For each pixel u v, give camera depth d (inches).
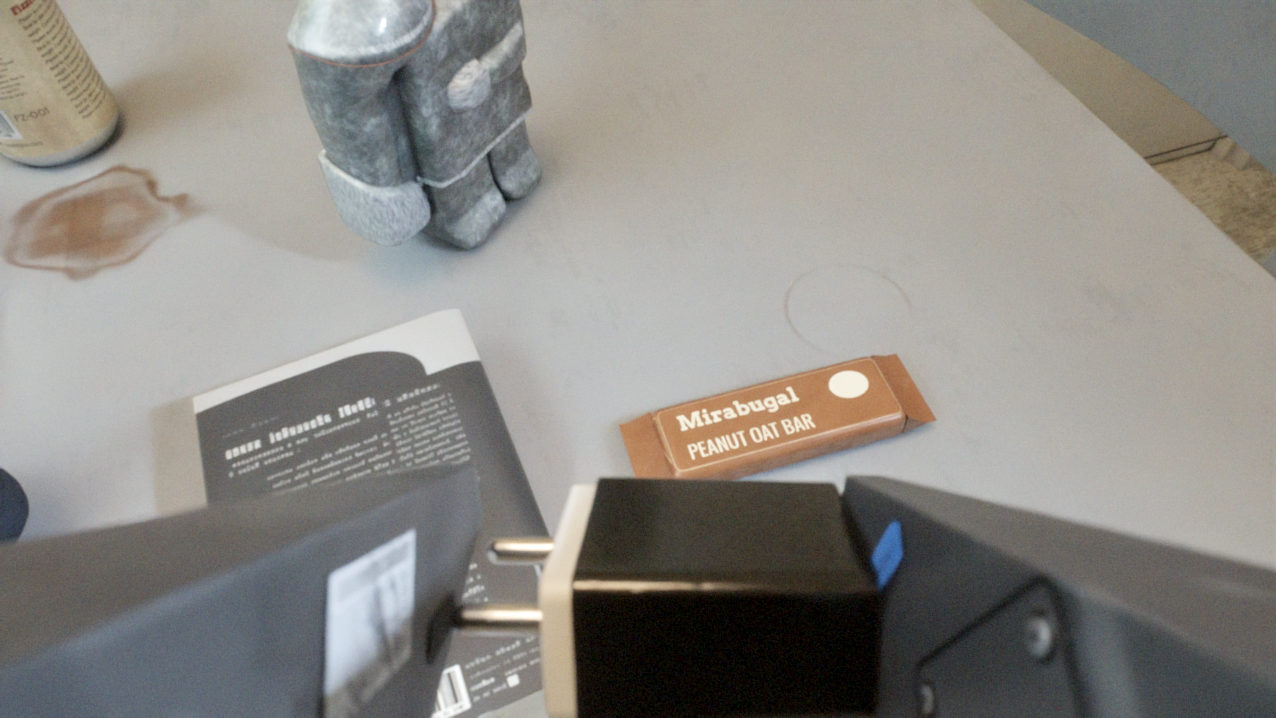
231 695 2.06
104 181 18.28
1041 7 29.84
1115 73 52.25
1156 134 58.37
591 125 19.02
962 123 18.72
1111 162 17.80
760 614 3.77
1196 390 14.24
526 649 10.64
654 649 3.81
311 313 15.81
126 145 19.01
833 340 15.09
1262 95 24.12
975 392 14.33
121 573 1.98
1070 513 12.92
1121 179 17.47
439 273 16.35
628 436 13.57
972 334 15.09
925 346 14.96
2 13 16.00
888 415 13.35
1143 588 2.07
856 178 17.70
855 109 19.12
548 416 14.26
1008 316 15.32
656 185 17.73
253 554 2.22
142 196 17.95
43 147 17.89
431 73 13.58
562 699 3.93
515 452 12.50
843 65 20.16
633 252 16.56
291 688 2.40
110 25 22.09
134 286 16.35
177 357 15.25
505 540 4.91
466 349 13.64
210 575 1.98
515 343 15.24
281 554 2.32
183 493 13.54
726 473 13.00
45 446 14.16
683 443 13.12
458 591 4.40
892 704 3.64
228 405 13.21
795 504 4.55
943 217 16.92
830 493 4.70
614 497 4.64
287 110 19.65
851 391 13.63
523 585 11.15
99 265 16.72
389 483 3.78
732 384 14.56
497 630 4.16
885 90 19.52
